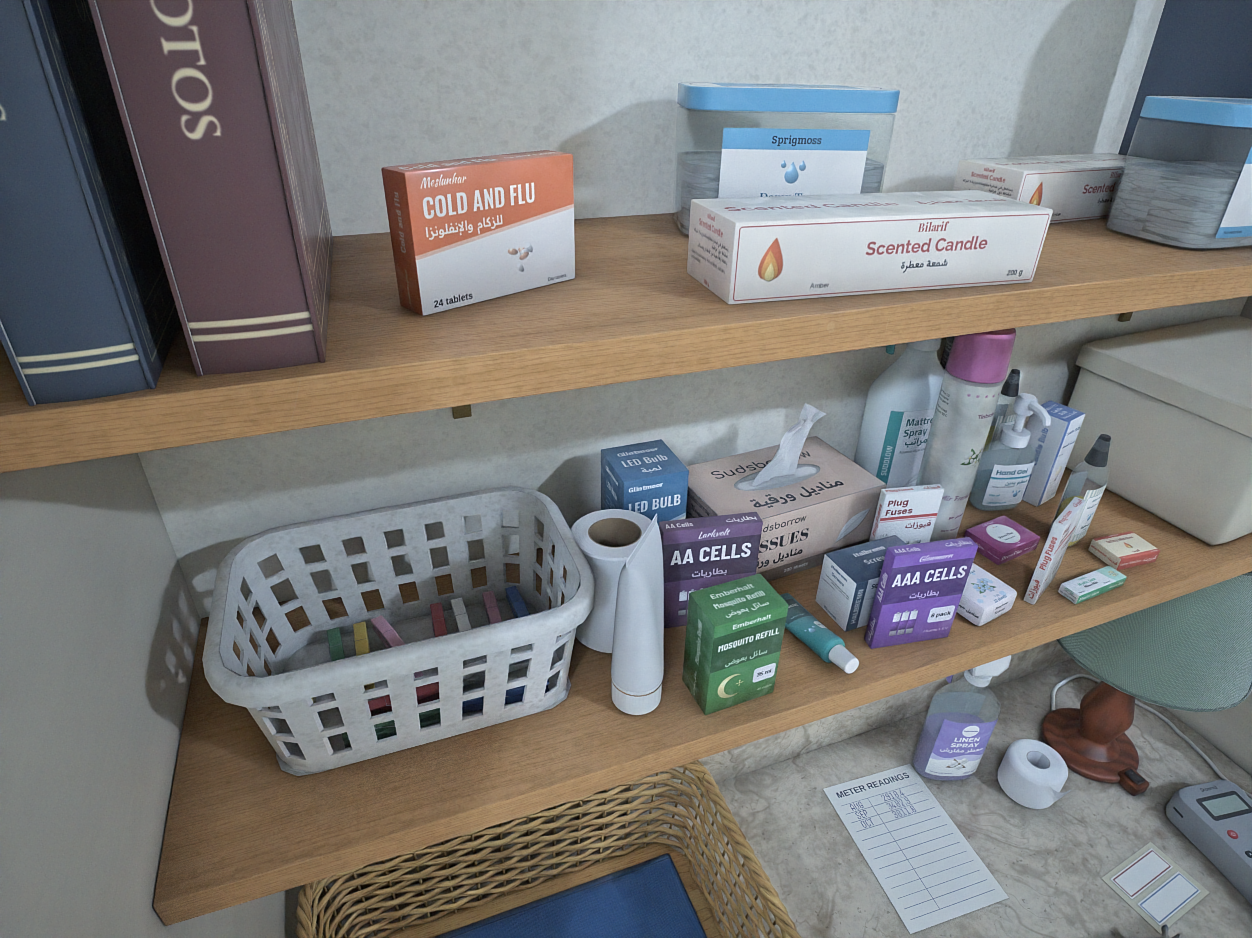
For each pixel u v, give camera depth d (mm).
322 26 461
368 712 480
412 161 520
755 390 734
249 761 506
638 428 705
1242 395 701
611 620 581
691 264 434
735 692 547
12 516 346
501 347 332
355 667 441
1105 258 496
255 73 256
